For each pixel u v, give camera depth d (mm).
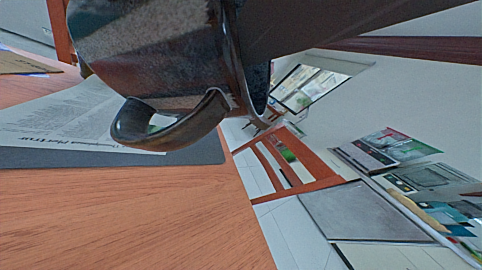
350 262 971
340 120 1691
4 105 161
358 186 1015
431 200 1035
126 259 118
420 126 1171
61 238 108
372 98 1489
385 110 1378
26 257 94
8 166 122
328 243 1116
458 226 835
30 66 225
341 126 1665
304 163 468
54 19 361
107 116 229
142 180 179
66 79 249
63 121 181
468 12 934
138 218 145
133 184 169
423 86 1215
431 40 1215
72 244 109
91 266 106
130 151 200
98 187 148
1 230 97
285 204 1222
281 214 1085
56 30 377
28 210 111
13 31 1025
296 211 1228
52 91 212
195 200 197
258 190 1170
